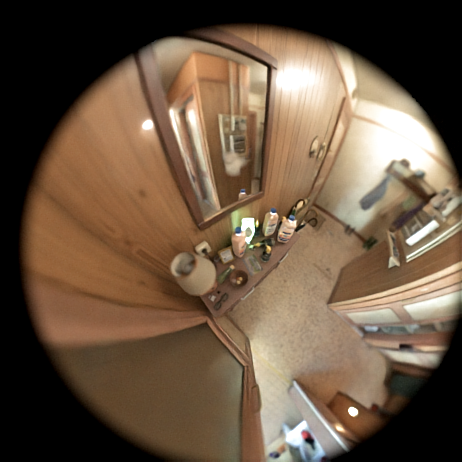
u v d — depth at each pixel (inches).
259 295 53.89
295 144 20.90
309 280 57.22
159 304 13.22
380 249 30.52
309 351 36.01
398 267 16.92
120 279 8.41
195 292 17.26
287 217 58.73
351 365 26.38
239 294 25.44
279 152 20.04
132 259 12.82
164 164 9.04
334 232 79.18
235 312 49.19
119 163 5.31
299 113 13.26
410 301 10.87
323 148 29.56
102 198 5.75
